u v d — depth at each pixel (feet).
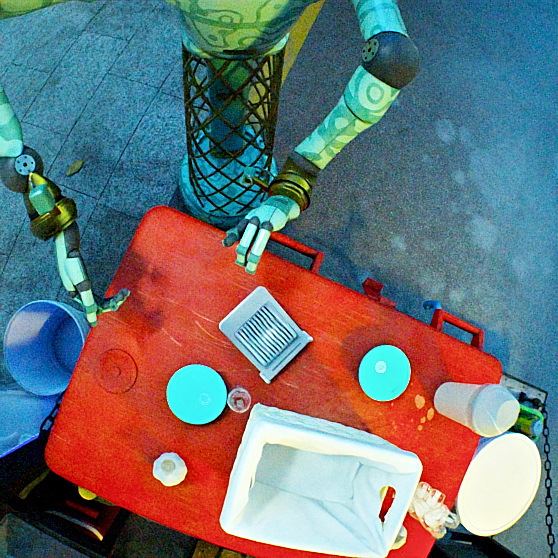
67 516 2.305
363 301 2.000
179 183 4.558
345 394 1.909
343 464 1.808
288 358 1.833
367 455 1.416
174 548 3.246
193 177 3.817
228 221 4.570
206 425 1.785
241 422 1.813
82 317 3.672
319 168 1.824
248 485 1.359
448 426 1.966
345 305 1.978
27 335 3.729
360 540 1.419
